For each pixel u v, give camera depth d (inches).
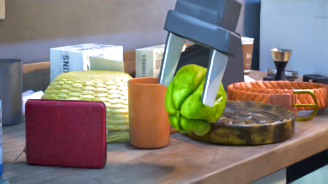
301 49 78.62
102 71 50.73
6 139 45.65
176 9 37.38
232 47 35.70
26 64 57.30
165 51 37.98
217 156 42.02
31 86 57.83
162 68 38.05
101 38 64.55
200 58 59.35
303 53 78.49
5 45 55.92
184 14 36.91
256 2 85.03
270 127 44.76
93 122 38.82
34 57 58.43
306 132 48.29
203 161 40.91
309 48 77.90
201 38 35.82
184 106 36.03
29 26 57.73
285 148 45.05
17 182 36.47
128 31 67.36
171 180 37.19
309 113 54.73
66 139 39.17
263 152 43.08
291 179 51.74
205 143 45.15
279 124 45.16
